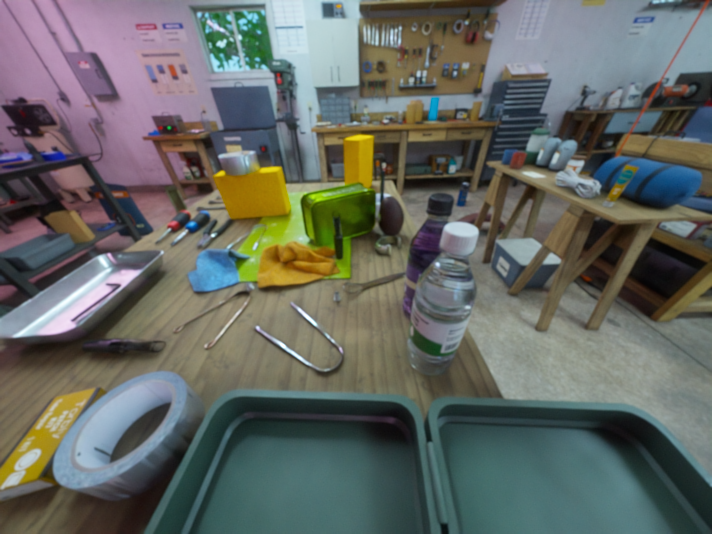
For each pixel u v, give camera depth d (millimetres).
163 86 3172
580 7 2830
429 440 226
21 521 216
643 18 2900
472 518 197
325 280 490
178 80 3138
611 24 2924
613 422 245
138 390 270
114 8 2748
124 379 324
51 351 366
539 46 3024
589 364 1235
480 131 3013
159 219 2999
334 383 311
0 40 2889
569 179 1239
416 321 276
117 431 264
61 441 245
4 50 2942
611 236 1287
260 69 3129
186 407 251
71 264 2183
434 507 179
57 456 214
